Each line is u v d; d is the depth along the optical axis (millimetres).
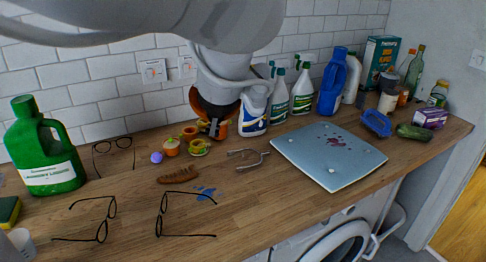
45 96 757
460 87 1101
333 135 906
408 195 1453
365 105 1214
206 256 547
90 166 790
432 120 995
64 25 697
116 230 593
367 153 826
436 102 1104
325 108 1091
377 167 817
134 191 706
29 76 709
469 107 1082
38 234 561
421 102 1265
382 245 1534
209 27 193
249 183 746
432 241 1537
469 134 1105
